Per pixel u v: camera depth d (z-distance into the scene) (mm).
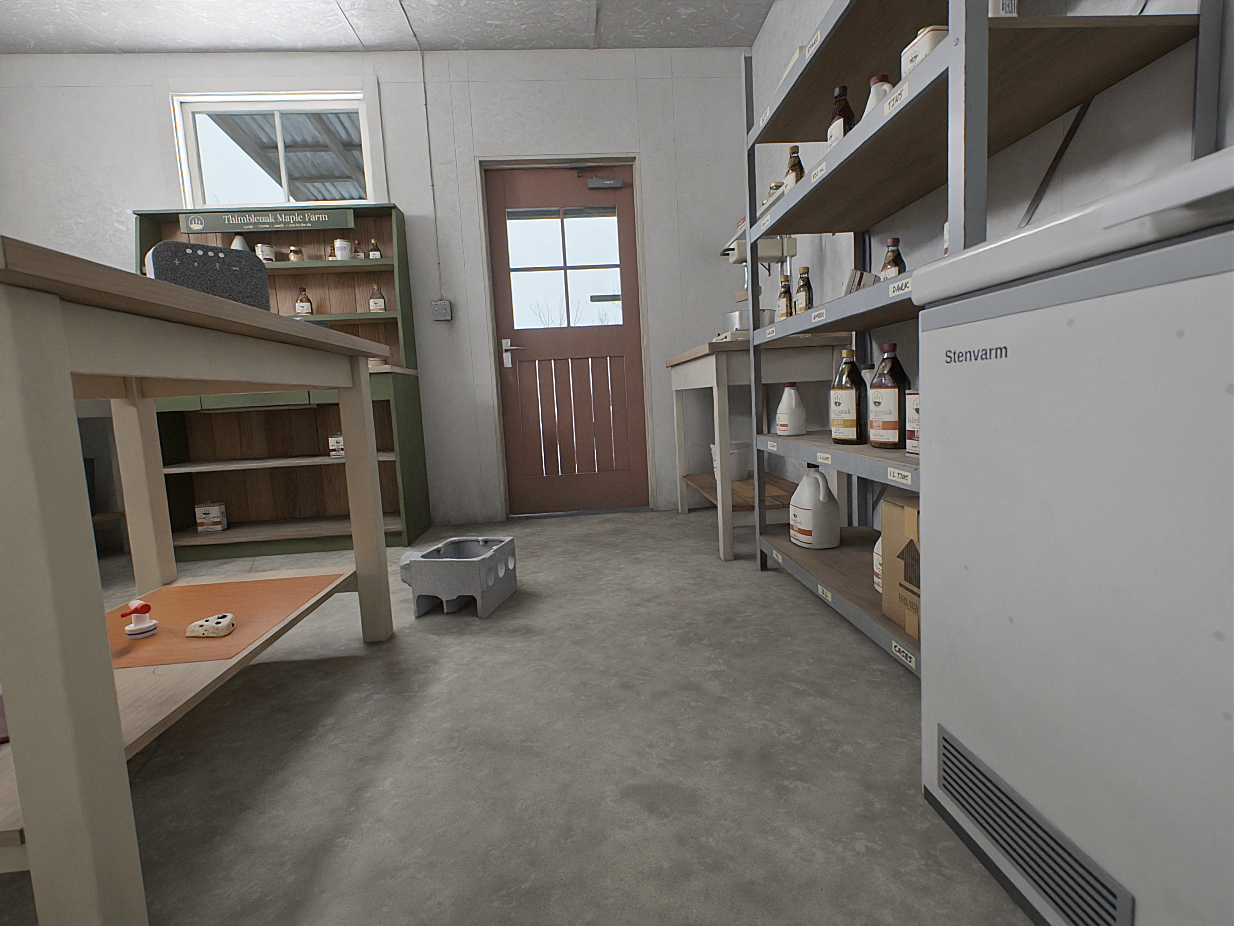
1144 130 1104
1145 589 526
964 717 794
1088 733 596
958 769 809
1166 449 499
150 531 1654
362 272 3201
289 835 956
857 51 1543
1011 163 1432
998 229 1488
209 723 1322
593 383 3483
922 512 862
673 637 1646
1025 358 648
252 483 3260
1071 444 595
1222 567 462
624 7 2878
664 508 3467
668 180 3295
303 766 1140
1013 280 668
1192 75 1016
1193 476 479
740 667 1446
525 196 3346
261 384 1663
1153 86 1083
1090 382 568
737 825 922
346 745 1203
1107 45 1006
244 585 1620
